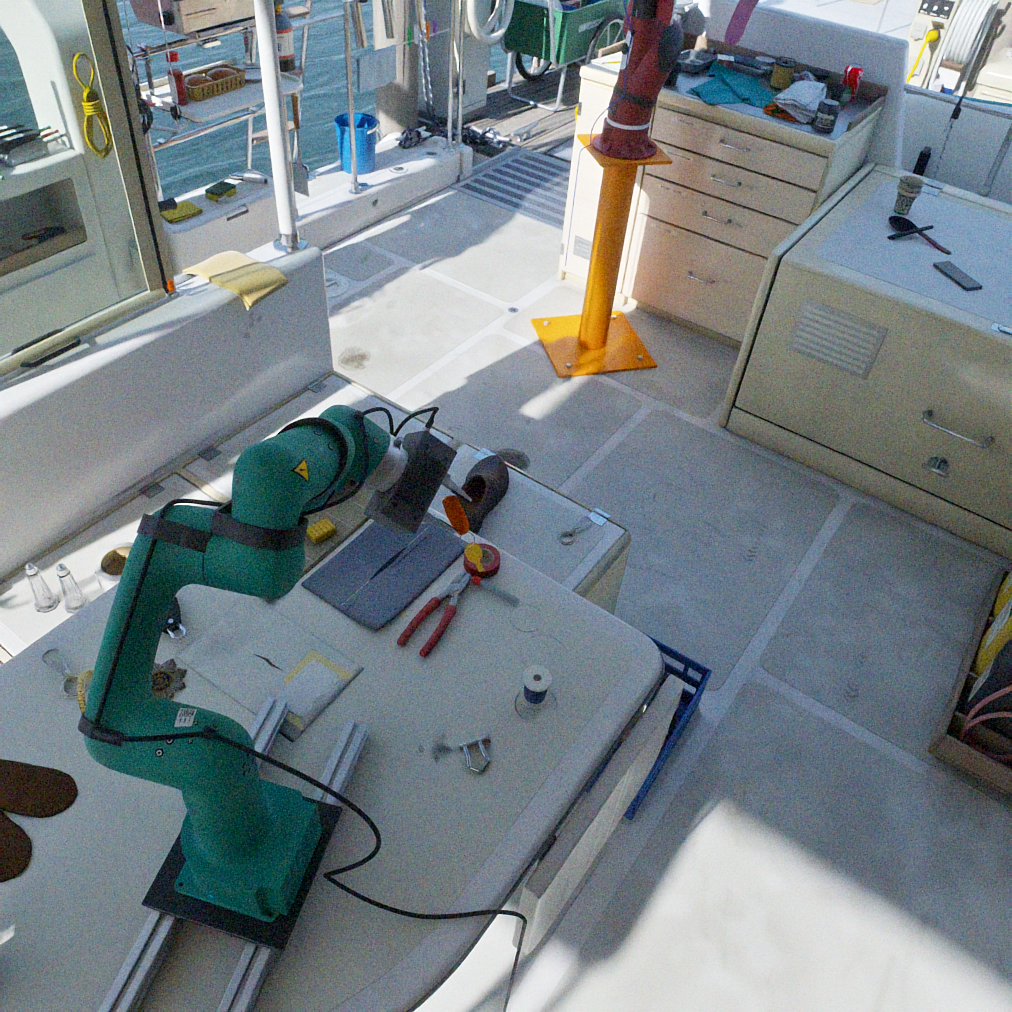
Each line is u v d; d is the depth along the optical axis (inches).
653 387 119.97
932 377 93.18
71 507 68.44
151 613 33.95
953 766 78.63
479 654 50.74
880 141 117.95
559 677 49.92
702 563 95.65
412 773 44.92
